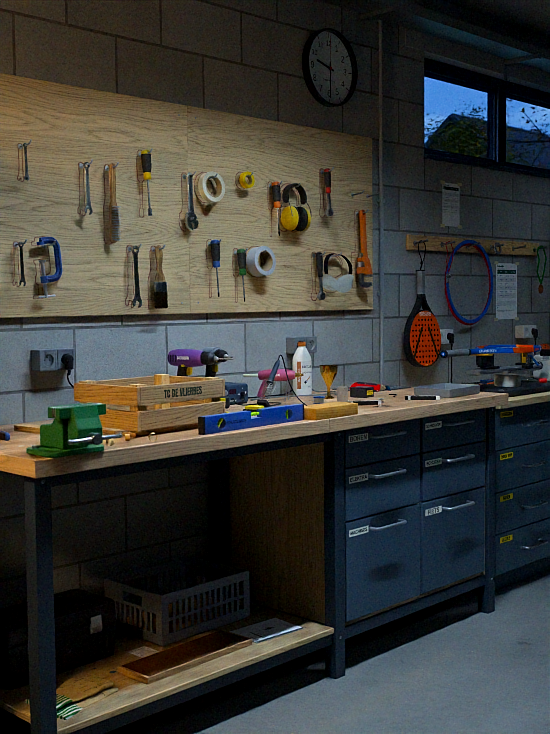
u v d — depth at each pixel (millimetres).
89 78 3333
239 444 2925
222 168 3753
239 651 3131
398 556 3592
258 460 3634
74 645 2988
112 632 3095
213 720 3038
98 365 3402
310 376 3995
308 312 4159
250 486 3671
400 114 4559
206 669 2981
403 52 4558
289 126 4006
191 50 3648
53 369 3214
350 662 3510
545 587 4391
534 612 4045
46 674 2527
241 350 3887
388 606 3561
